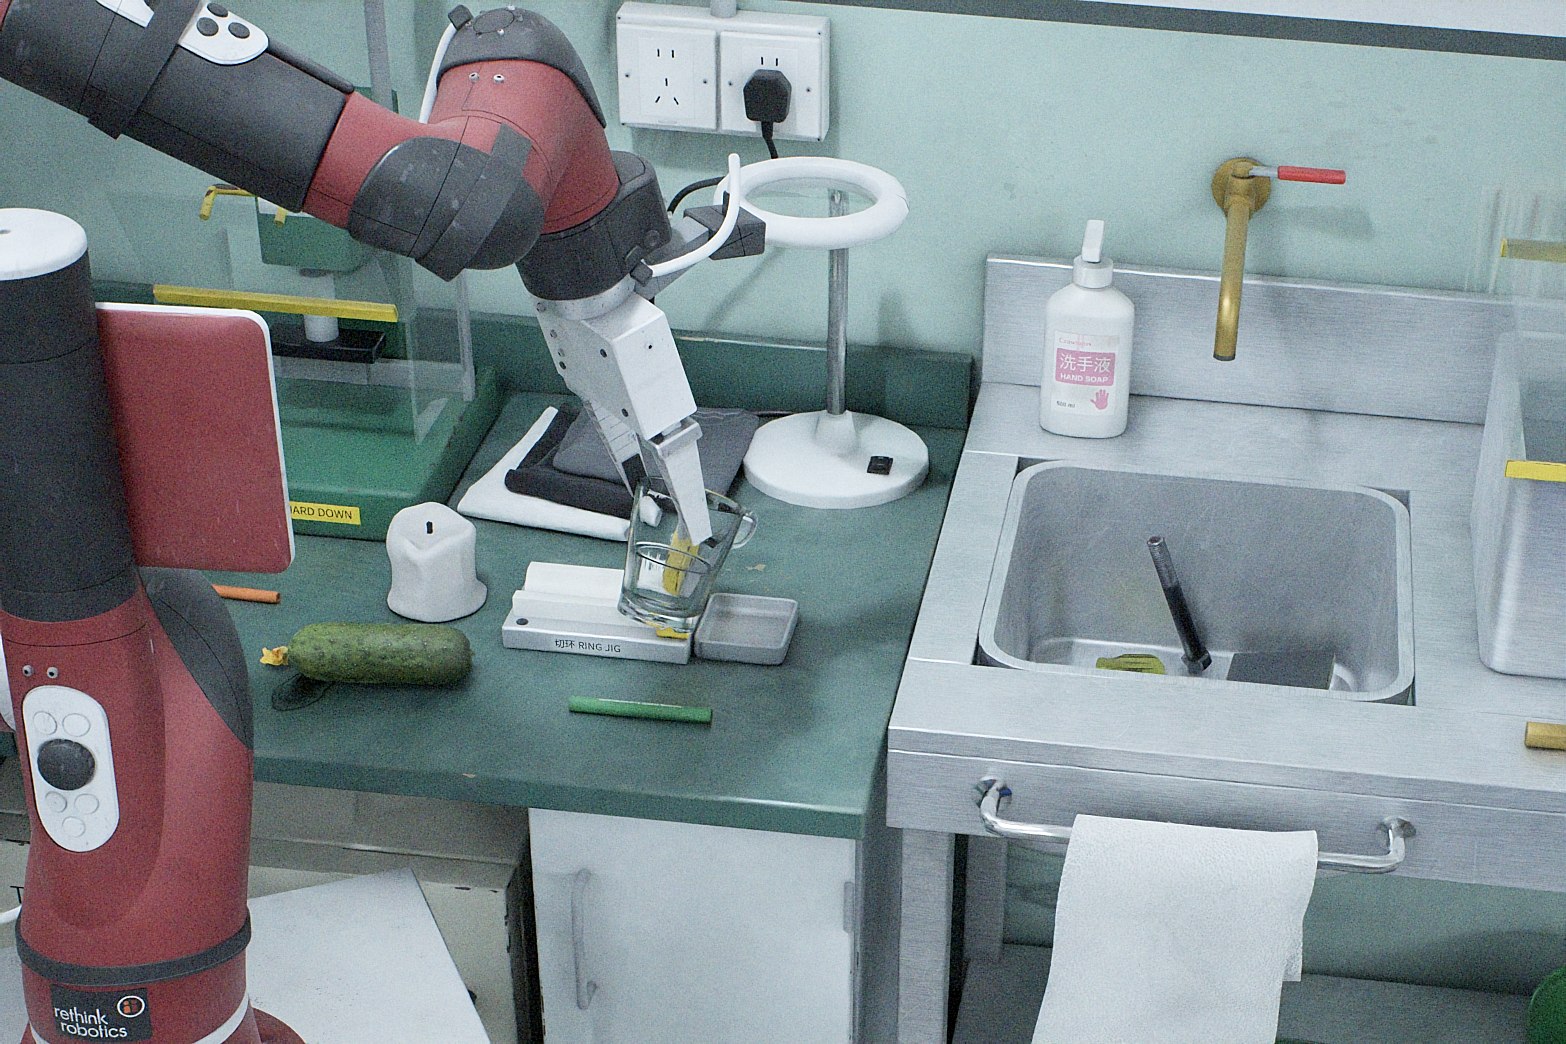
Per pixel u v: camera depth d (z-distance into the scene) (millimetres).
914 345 2513
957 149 2402
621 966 2164
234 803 1687
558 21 2377
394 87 2427
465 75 1657
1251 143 2370
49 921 1668
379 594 2242
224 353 1518
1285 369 2465
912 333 2506
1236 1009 2046
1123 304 2362
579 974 2129
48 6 1512
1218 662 2440
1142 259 2441
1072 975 2043
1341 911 2819
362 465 2320
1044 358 2395
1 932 2248
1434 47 2306
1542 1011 2669
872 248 2464
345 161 1568
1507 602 2076
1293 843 1974
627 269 1784
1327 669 2366
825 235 2120
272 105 1549
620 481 2359
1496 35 2294
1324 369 2460
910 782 2040
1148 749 2004
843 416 2435
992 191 2421
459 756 2049
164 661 1648
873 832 2168
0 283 1439
